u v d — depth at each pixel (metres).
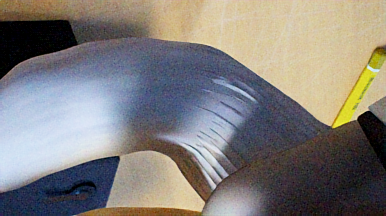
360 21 0.494
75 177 0.366
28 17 0.413
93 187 0.372
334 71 0.518
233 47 0.474
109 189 0.380
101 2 0.421
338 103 0.542
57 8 0.415
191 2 0.440
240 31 0.467
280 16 0.469
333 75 0.521
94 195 0.377
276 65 0.497
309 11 0.474
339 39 0.499
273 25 0.472
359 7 0.485
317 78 0.518
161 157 0.522
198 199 0.566
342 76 0.524
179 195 0.556
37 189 0.364
